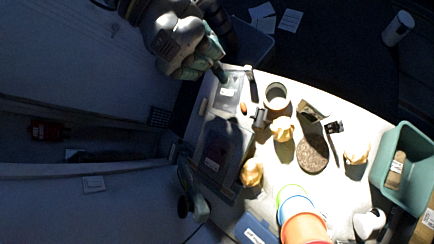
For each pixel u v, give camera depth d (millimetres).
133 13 130
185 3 148
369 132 210
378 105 524
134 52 1010
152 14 139
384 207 147
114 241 233
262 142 394
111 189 382
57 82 543
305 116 302
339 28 718
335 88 749
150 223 352
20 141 390
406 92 352
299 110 316
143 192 467
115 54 870
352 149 206
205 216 234
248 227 332
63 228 163
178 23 148
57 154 694
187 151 491
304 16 909
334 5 728
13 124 330
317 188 281
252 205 381
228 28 768
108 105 965
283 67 1012
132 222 319
